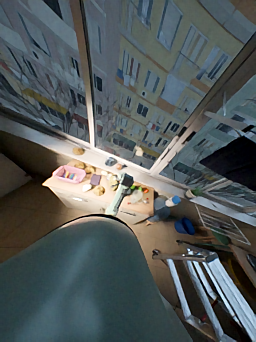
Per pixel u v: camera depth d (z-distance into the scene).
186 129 0.682
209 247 1.851
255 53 0.453
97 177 0.969
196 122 0.632
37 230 1.123
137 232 1.486
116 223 0.092
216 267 0.932
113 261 0.058
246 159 0.574
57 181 0.810
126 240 0.077
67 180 0.799
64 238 0.065
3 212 1.145
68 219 1.266
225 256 1.729
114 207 0.474
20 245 1.037
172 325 0.065
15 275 0.051
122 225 0.096
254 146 0.521
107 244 0.065
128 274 0.058
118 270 0.056
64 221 1.240
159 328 0.053
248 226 1.557
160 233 1.626
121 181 0.444
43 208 1.255
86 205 1.085
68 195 0.914
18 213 1.167
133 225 1.530
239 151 0.542
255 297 1.225
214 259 0.953
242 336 1.313
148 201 1.045
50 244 0.062
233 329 1.331
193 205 1.396
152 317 0.053
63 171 0.887
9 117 0.882
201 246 1.793
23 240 1.058
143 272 0.069
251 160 0.576
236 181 0.712
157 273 1.280
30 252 0.061
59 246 0.060
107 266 0.055
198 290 0.947
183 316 1.009
